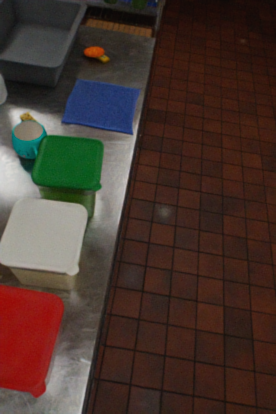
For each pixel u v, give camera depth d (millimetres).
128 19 3513
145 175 2334
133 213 2146
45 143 955
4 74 1351
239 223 2185
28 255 758
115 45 1607
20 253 758
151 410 1543
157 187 2285
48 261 754
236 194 2321
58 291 906
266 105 2924
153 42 1655
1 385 608
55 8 1563
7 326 668
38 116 1279
